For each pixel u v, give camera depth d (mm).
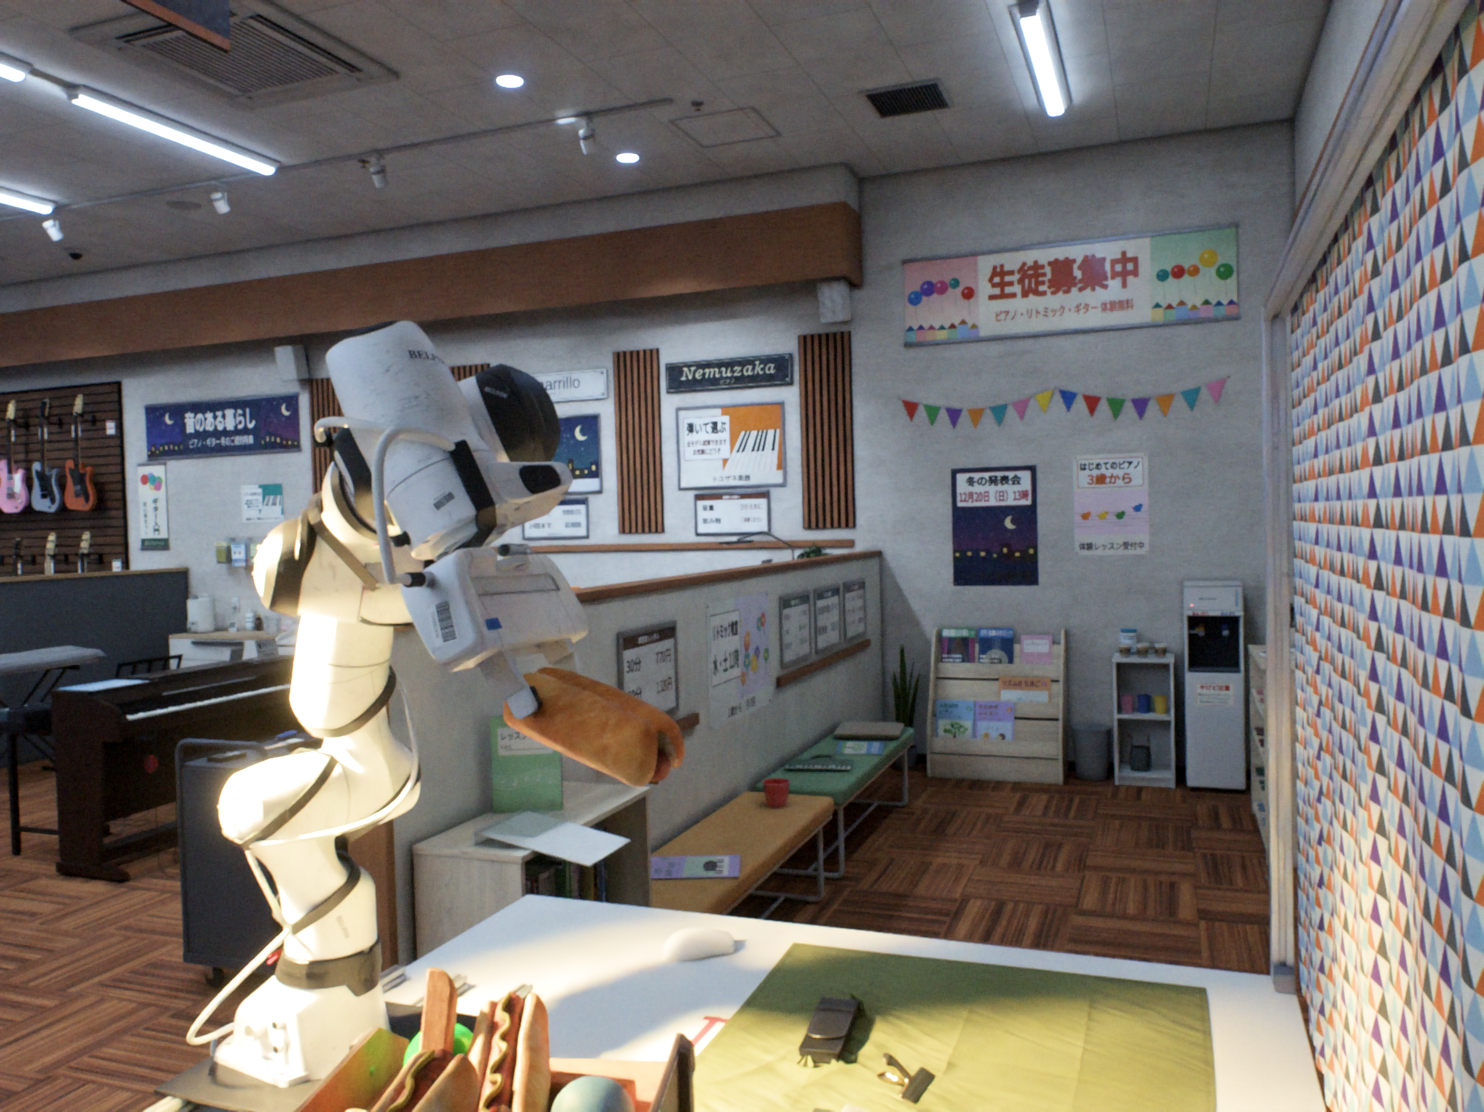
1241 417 6320
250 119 5760
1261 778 5417
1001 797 6140
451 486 806
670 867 3670
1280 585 1599
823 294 6942
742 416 7386
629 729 752
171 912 4634
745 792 4682
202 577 9118
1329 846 1263
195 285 8566
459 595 739
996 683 6716
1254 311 6276
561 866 2969
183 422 9115
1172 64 5380
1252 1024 1492
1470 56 622
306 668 1335
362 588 1244
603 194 7234
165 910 4661
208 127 5856
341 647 1324
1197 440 6406
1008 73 5434
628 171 6778
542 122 5900
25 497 9537
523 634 797
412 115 5767
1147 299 6464
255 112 5666
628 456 7692
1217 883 4633
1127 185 6488
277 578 1203
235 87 5286
